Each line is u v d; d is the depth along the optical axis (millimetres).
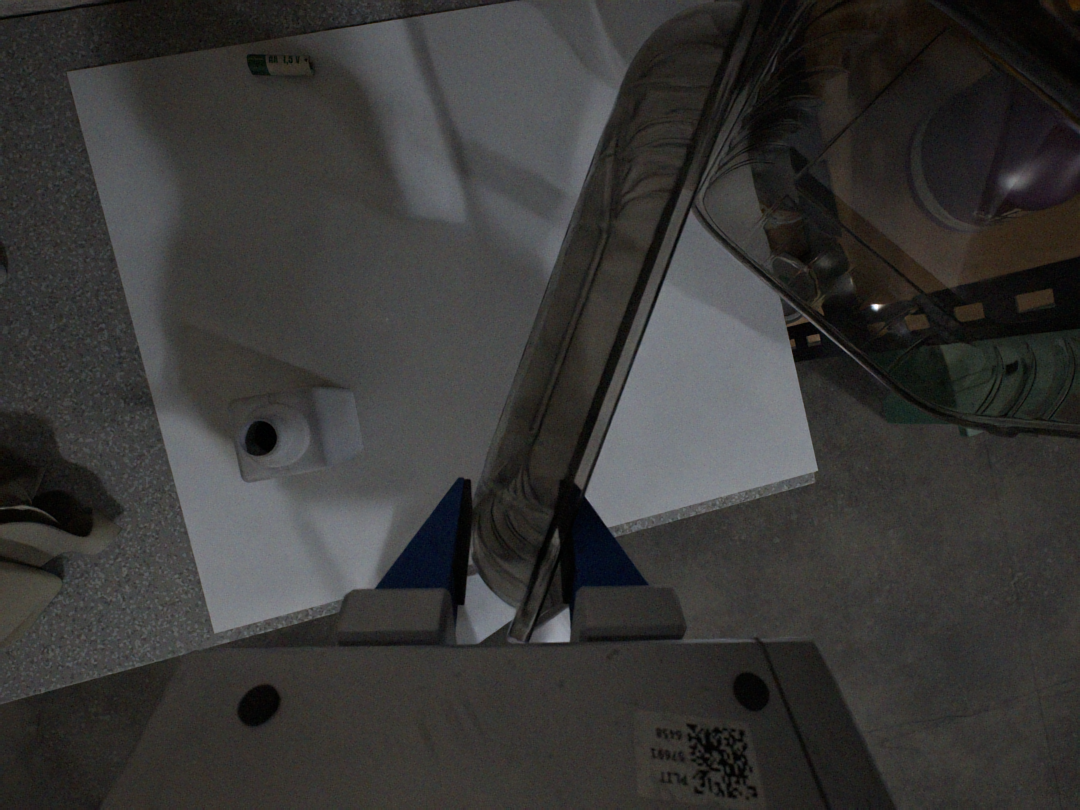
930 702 1430
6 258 399
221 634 418
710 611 1360
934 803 1434
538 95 439
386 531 429
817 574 1391
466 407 435
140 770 75
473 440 435
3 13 398
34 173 400
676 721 84
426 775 76
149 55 408
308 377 421
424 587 115
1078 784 1482
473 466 436
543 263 441
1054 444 1464
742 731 83
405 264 428
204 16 412
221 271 413
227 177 413
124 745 1209
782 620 1381
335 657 90
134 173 406
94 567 407
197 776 75
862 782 78
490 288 436
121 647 410
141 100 406
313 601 423
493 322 436
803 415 467
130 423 409
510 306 438
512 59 436
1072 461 1470
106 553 408
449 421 433
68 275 403
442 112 430
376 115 425
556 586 477
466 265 434
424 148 429
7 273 399
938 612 1430
